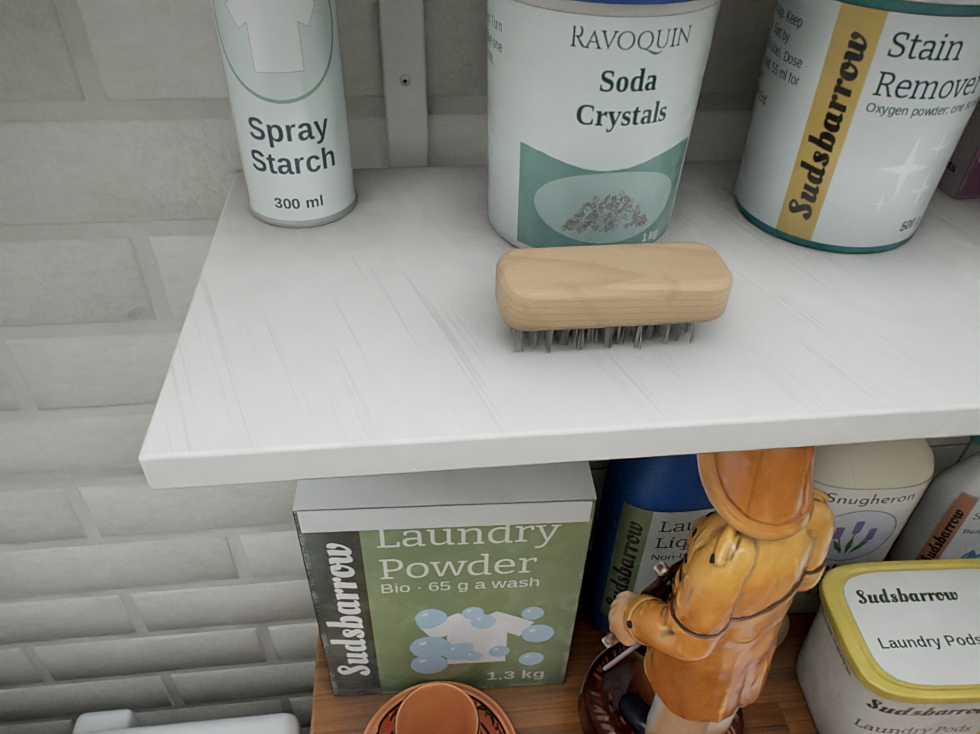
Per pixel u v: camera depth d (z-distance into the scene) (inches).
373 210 15.67
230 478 10.61
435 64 16.44
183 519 24.94
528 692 24.32
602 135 12.54
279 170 14.24
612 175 13.05
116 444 22.48
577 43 11.64
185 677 31.18
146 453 10.22
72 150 16.72
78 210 17.63
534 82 12.35
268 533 26.04
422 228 15.16
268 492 24.59
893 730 21.45
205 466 10.40
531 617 21.86
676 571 18.98
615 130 12.50
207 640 29.64
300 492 18.48
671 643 16.77
